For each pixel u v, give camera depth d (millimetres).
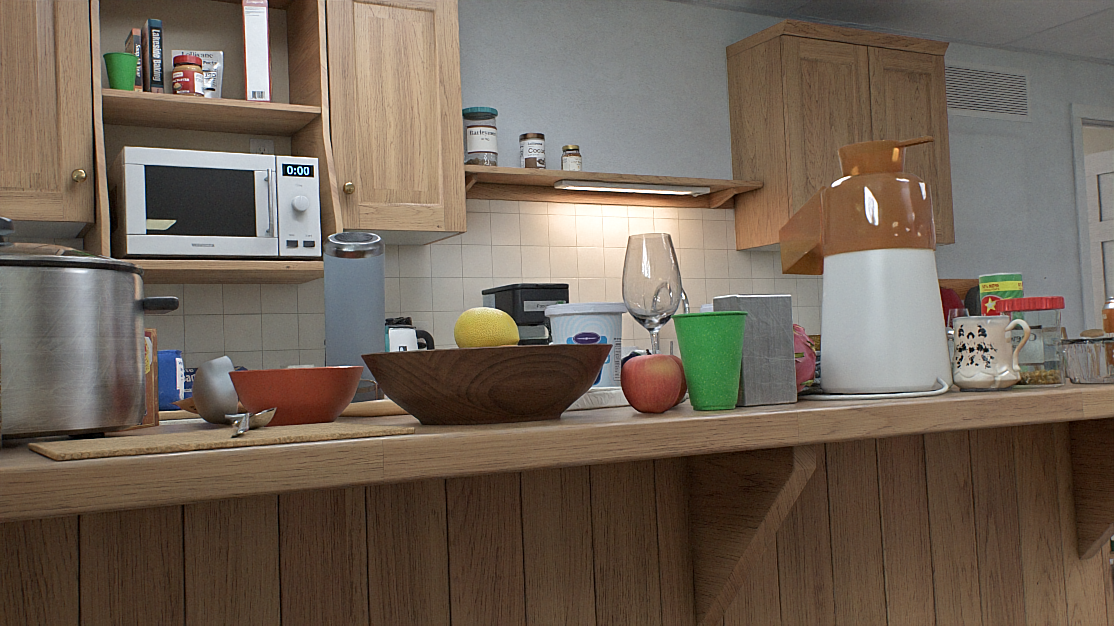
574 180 3576
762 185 3908
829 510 1475
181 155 2724
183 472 847
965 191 4690
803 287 4206
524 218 3636
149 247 2673
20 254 1064
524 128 3669
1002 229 4787
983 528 1614
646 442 1055
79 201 2678
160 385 2625
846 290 1396
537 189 3655
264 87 2942
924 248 1393
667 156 3947
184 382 2883
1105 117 5158
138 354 1159
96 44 2722
